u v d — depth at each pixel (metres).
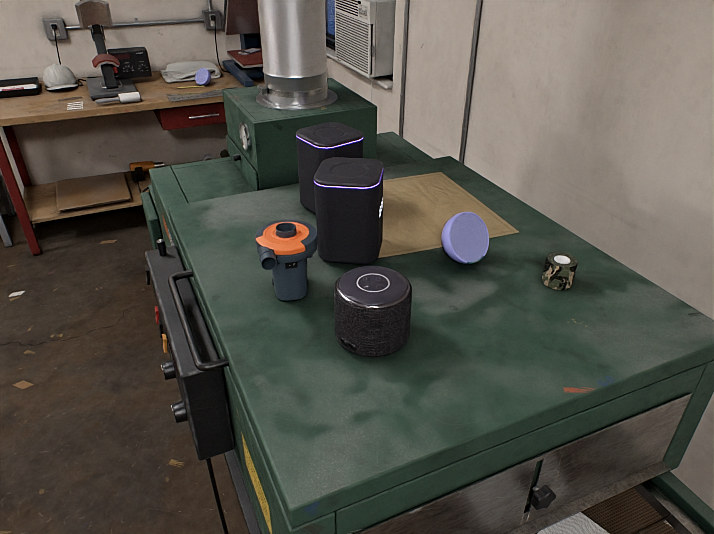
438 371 0.853
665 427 0.975
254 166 1.398
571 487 0.939
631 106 1.594
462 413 0.784
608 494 0.981
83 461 2.100
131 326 2.757
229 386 0.940
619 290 1.033
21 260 3.254
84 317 2.815
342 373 0.849
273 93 1.413
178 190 1.474
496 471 0.819
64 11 3.319
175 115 3.222
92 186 3.532
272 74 1.387
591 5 1.641
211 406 0.996
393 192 1.374
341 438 0.746
